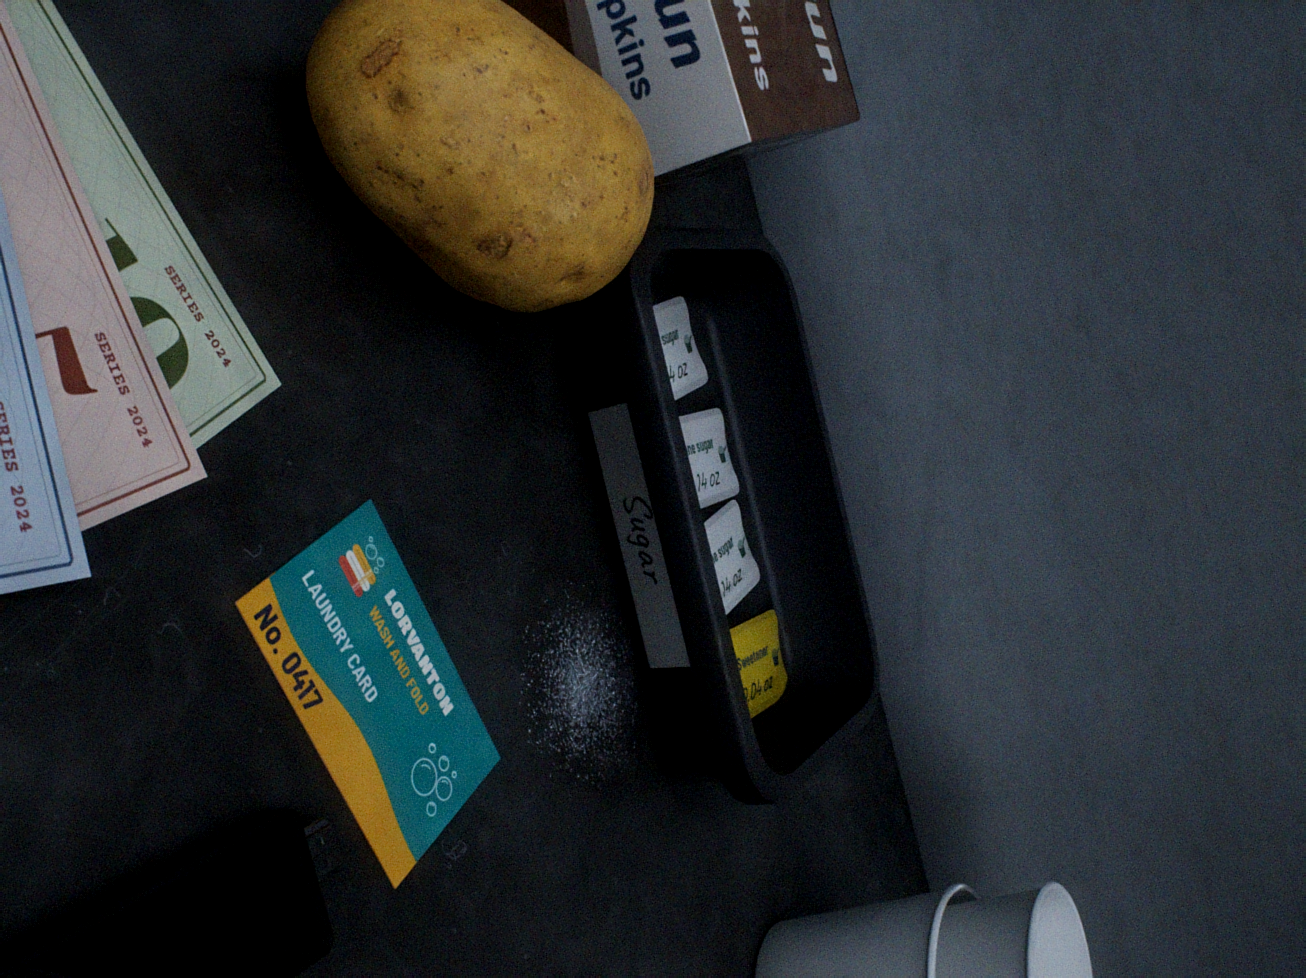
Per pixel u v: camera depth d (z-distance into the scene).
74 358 0.260
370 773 0.312
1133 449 0.534
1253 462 0.513
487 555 0.368
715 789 0.458
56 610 0.249
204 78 0.305
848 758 0.564
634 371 0.395
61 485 0.251
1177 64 0.492
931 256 0.555
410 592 0.336
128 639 0.261
